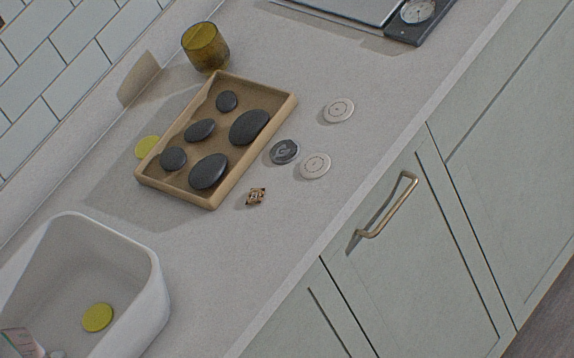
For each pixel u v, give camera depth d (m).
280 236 2.280
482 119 2.527
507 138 2.620
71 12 2.476
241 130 2.436
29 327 2.337
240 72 2.582
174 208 2.414
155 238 2.383
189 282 2.289
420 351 2.627
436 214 2.519
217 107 2.514
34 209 2.543
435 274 2.581
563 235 2.911
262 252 2.272
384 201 2.383
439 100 2.382
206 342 2.193
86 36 2.517
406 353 2.592
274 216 2.314
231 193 2.386
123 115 2.626
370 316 2.456
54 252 2.363
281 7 2.660
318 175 2.331
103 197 2.499
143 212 2.436
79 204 2.510
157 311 2.203
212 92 2.564
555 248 2.903
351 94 2.435
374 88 2.423
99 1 2.514
